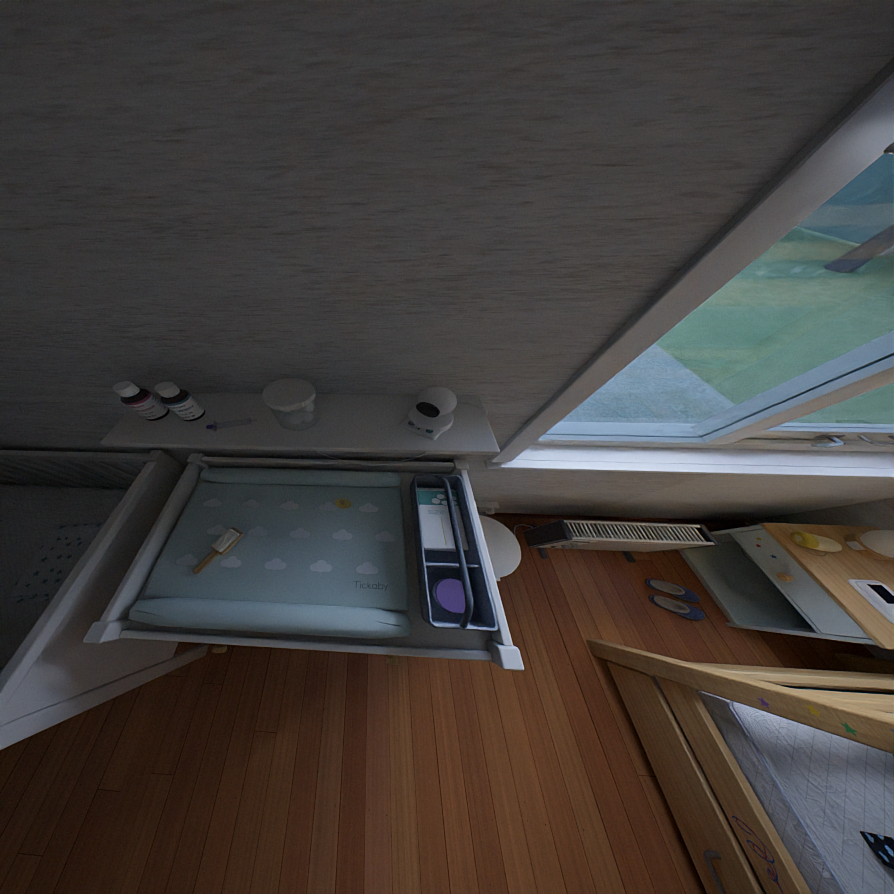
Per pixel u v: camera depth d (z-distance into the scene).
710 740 0.787
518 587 1.367
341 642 0.626
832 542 1.026
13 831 0.922
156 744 1.046
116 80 0.240
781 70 0.221
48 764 1.020
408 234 0.336
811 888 0.625
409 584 0.709
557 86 0.232
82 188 0.309
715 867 0.767
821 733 0.730
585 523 1.213
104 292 0.425
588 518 1.562
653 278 0.370
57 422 0.819
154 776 0.993
